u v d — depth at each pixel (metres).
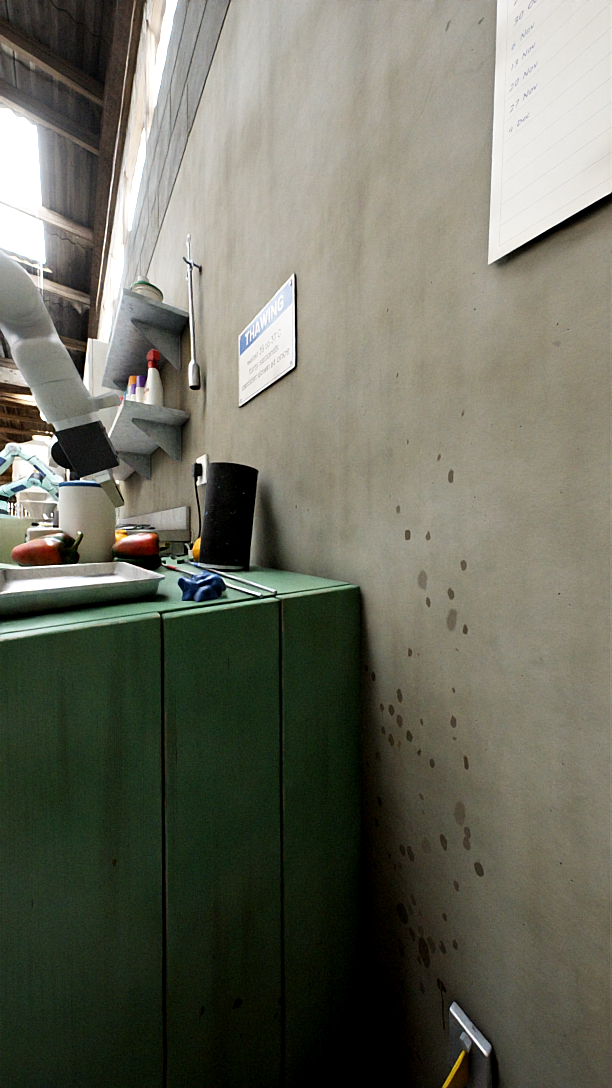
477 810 0.335
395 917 0.421
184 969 0.320
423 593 0.385
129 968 0.293
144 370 1.475
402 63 0.406
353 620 0.457
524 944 0.301
